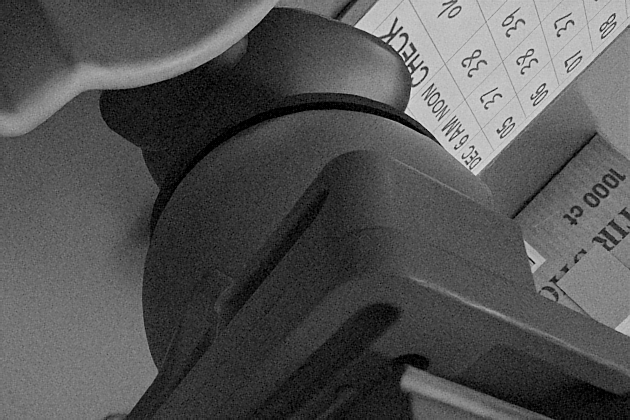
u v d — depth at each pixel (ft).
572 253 1.973
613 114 1.992
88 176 1.033
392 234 0.182
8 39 0.569
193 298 0.549
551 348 0.196
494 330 0.189
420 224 0.197
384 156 0.210
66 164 0.994
